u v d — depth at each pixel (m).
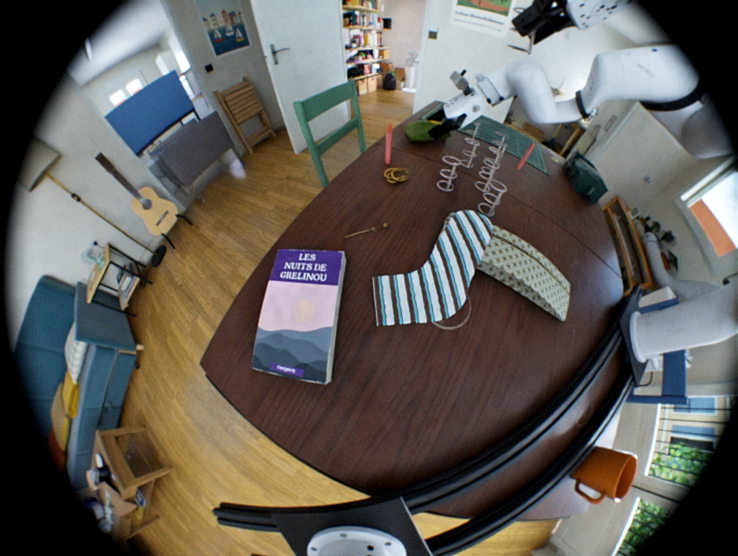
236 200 1.359
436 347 0.231
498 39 0.566
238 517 0.086
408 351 0.229
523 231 0.316
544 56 1.093
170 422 0.594
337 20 0.741
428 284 0.263
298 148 1.571
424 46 0.856
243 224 1.238
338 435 0.183
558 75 1.213
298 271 0.247
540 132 2.166
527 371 0.212
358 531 0.094
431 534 0.436
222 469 0.542
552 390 0.195
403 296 0.257
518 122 2.353
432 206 0.329
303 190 1.371
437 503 0.120
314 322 0.219
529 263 0.239
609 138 0.615
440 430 0.186
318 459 0.167
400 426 0.190
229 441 0.639
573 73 1.013
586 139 1.105
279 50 0.669
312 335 0.213
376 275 0.271
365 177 0.360
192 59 0.502
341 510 0.113
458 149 0.428
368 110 2.135
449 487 0.130
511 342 0.231
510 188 0.370
